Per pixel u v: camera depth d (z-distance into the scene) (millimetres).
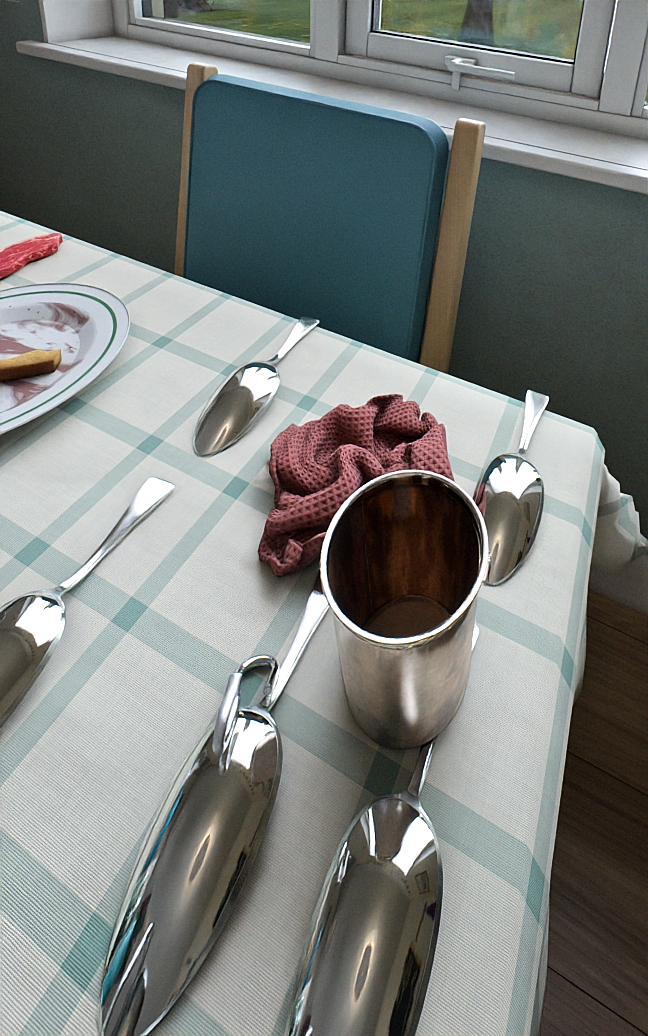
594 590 964
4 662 240
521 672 269
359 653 219
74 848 205
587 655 873
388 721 228
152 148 1101
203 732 238
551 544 329
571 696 273
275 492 333
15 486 331
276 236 684
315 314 683
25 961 182
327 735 240
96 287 487
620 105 895
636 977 598
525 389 925
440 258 647
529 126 898
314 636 274
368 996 174
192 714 243
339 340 480
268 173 680
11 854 202
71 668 253
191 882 192
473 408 422
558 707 263
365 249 645
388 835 204
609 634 904
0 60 1203
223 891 193
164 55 1126
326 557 239
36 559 295
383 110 646
